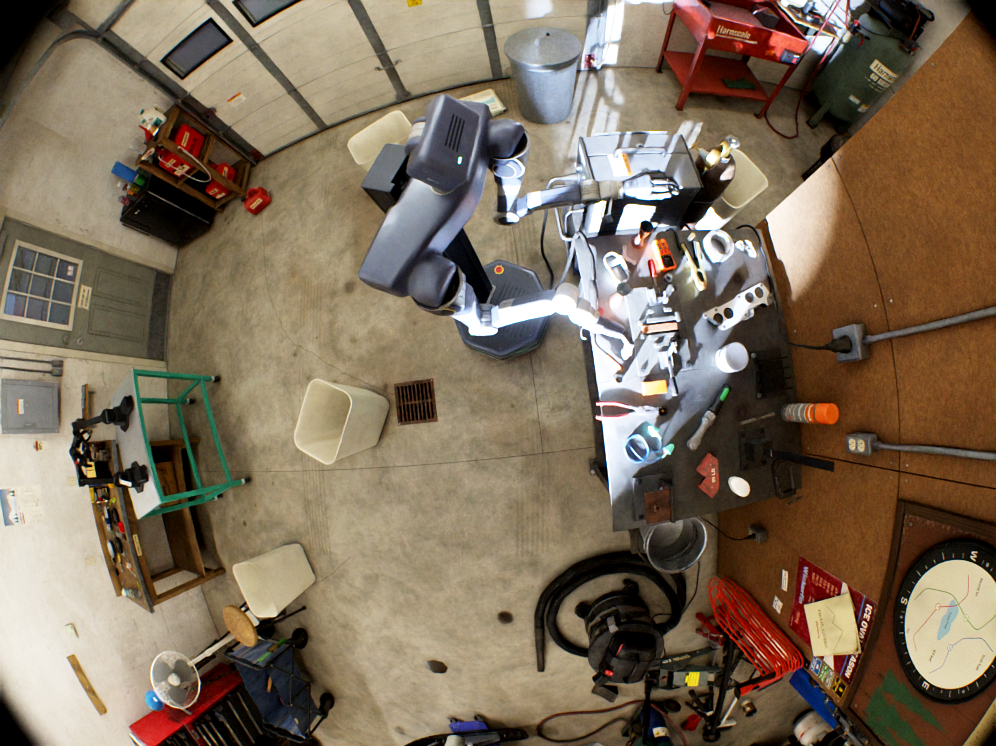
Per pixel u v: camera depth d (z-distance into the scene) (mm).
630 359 1074
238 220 2334
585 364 1740
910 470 492
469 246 1219
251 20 994
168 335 2389
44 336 1023
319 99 1918
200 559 1953
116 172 1373
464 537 1953
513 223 1128
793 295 976
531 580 1892
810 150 1781
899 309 511
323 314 2145
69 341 1280
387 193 674
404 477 2015
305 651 2049
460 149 522
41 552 712
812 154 1778
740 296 1034
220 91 1429
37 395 918
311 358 2138
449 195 673
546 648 1850
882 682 355
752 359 1016
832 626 681
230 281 2293
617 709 1751
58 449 1109
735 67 1668
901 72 685
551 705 1811
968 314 283
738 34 1119
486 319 1055
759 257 1032
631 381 1070
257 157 2288
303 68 1571
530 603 1883
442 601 1946
